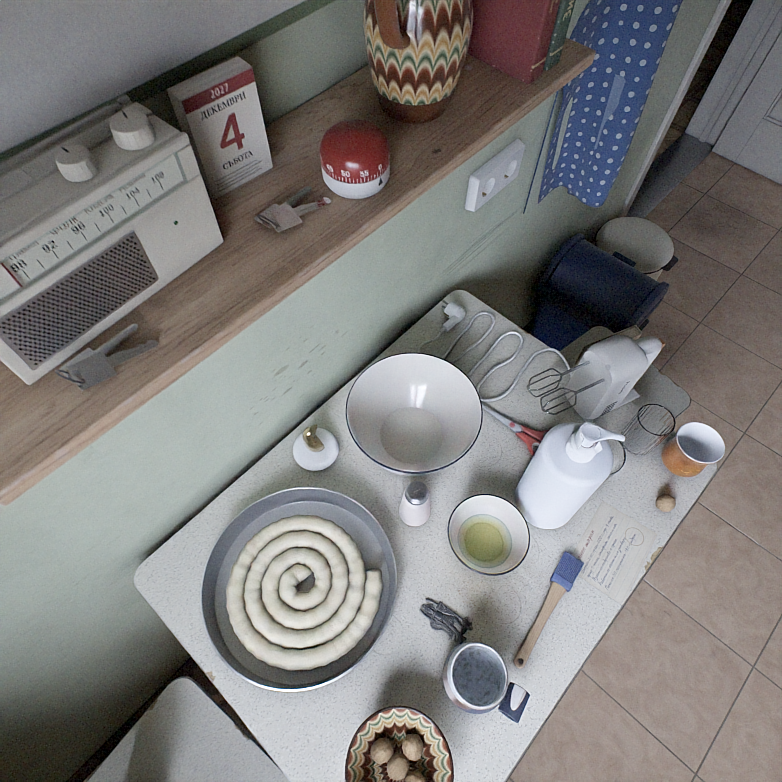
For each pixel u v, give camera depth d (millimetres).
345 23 643
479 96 670
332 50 652
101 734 1404
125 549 967
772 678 1585
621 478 1077
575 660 919
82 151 415
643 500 1055
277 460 1094
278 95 632
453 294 1306
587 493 871
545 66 692
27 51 438
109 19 466
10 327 422
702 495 1848
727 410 2007
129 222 452
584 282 1709
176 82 537
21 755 1150
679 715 1538
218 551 974
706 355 2125
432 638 934
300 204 578
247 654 919
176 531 1062
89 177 419
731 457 1916
